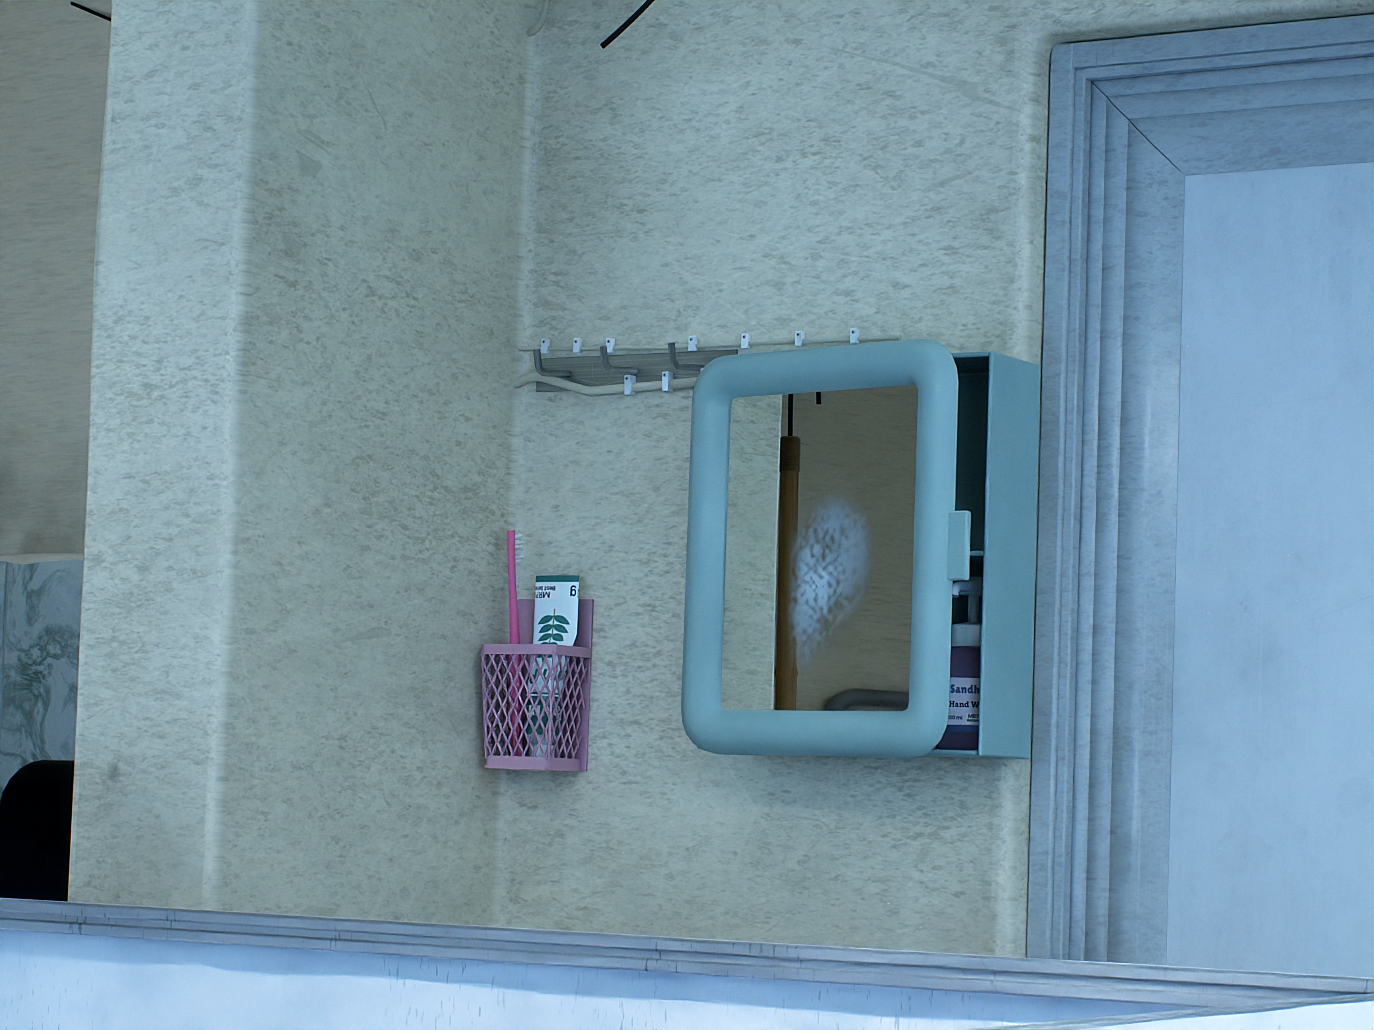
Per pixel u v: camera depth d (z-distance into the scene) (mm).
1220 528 2546
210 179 2531
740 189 2723
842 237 2669
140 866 2509
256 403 2523
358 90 2635
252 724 2514
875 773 2612
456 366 2742
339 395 2609
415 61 2699
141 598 2531
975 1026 1932
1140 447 2576
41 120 3591
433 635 2711
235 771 2497
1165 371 2576
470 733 2753
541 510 2797
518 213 2821
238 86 2525
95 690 2547
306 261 2576
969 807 2567
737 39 2737
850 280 2662
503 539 2796
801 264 2687
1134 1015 1383
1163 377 2576
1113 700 2572
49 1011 2281
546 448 2800
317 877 2579
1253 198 2555
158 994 2233
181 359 2530
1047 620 2579
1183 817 2541
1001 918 2547
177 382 2530
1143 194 2593
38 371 3563
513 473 2807
